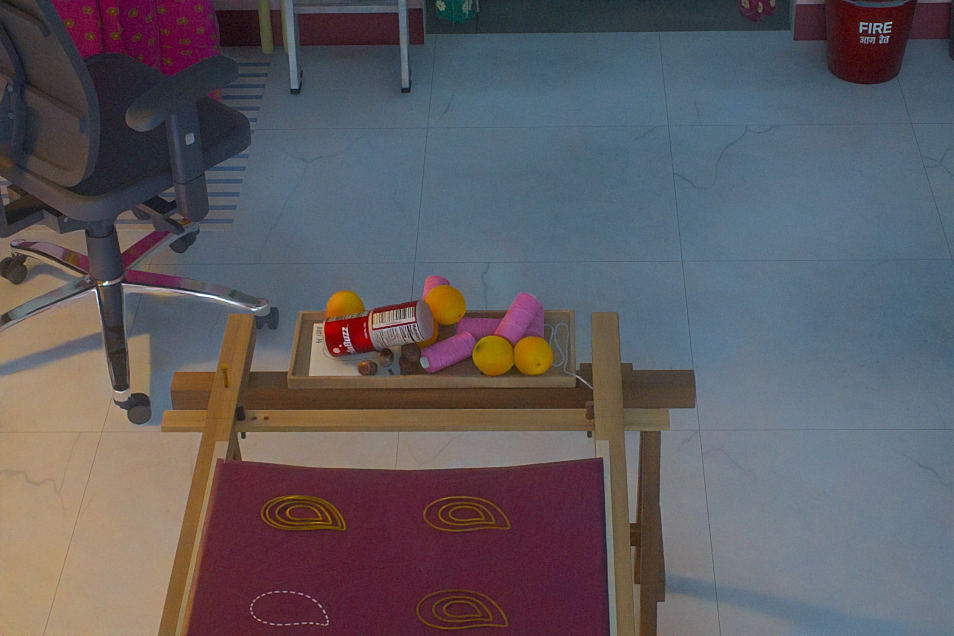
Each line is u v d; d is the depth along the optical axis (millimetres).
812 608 3557
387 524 2879
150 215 4212
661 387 3186
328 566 2807
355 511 2903
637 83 5146
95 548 3736
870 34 5003
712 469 3878
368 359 3251
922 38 5301
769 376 4116
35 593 3640
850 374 4114
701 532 3729
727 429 3977
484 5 5532
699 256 4485
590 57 5268
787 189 4707
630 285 4398
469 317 3337
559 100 5084
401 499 2922
